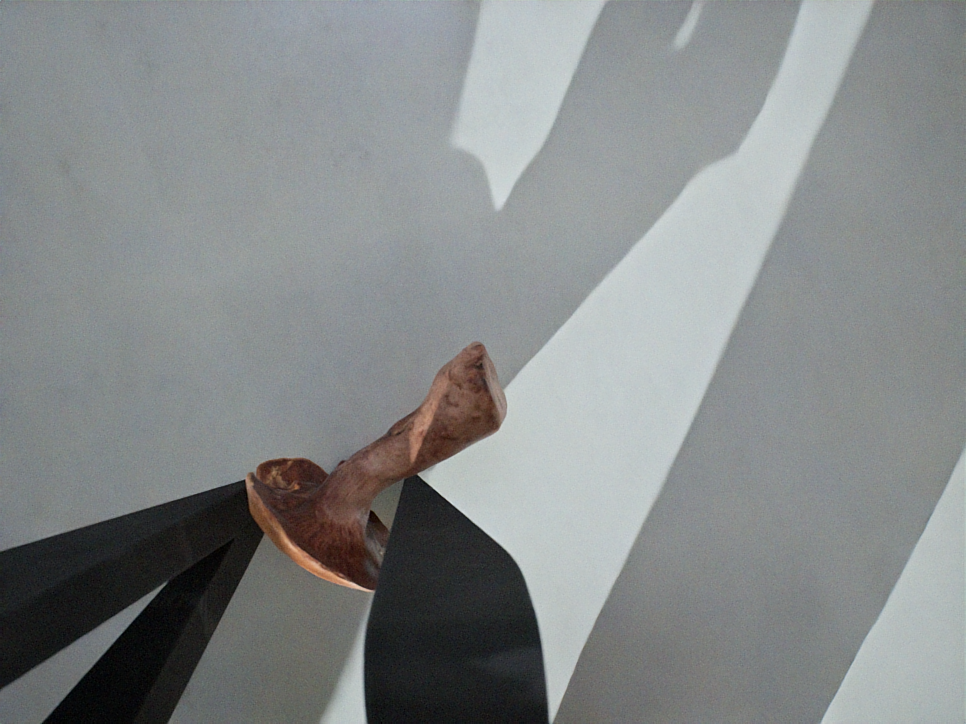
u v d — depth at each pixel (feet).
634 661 0.490
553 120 0.447
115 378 0.487
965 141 0.433
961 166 0.435
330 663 0.504
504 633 0.216
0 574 0.275
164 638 0.356
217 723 0.516
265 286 0.472
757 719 0.490
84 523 0.502
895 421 0.457
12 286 0.483
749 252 0.450
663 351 0.461
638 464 0.472
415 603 0.238
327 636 0.501
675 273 0.454
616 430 0.470
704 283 0.454
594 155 0.448
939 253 0.442
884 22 0.427
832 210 0.443
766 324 0.455
